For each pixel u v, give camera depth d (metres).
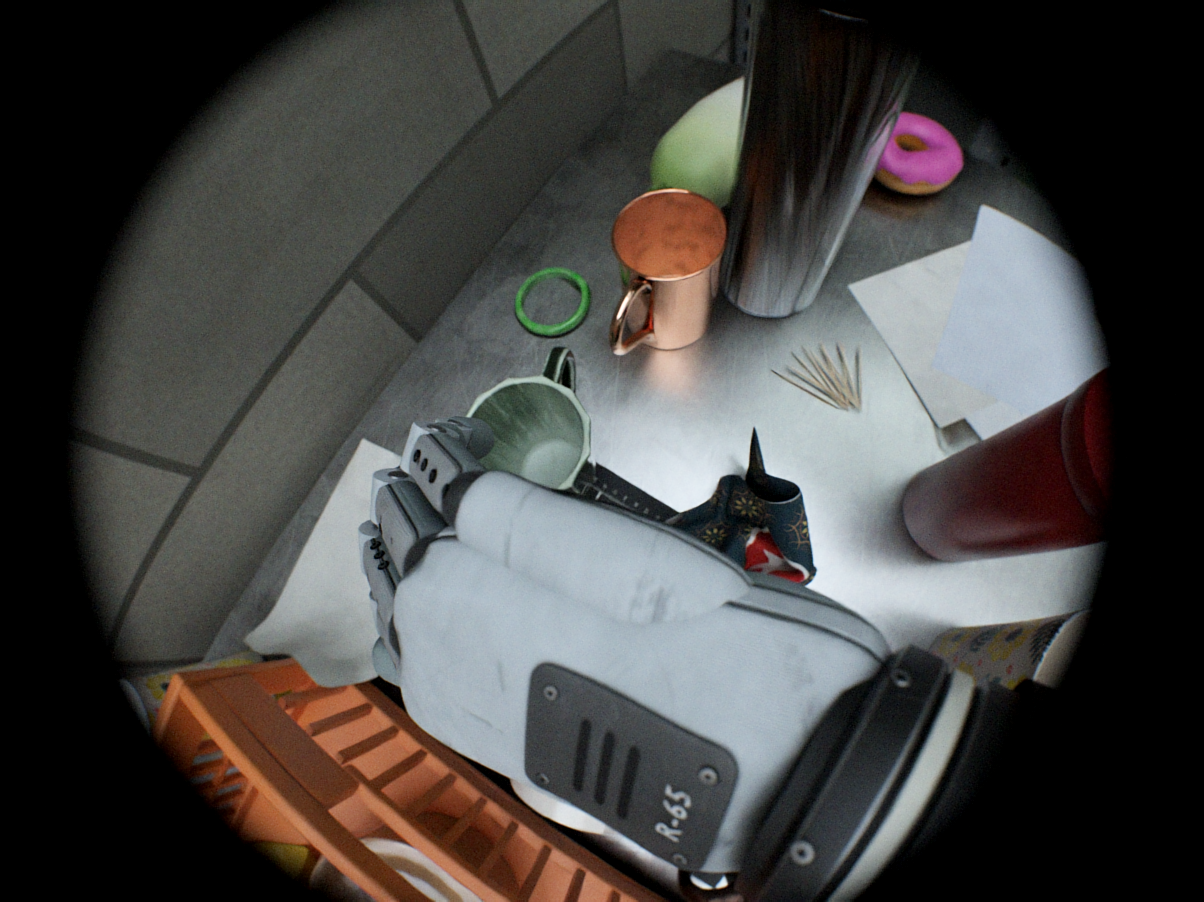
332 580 0.389
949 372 0.352
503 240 0.463
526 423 0.352
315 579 0.391
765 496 0.314
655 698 0.075
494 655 0.089
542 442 0.380
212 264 0.259
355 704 0.342
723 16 0.596
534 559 0.090
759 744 0.067
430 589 0.096
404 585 0.101
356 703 0.326
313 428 0.402
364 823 0.315
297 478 0.414
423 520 0.117
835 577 0.329
